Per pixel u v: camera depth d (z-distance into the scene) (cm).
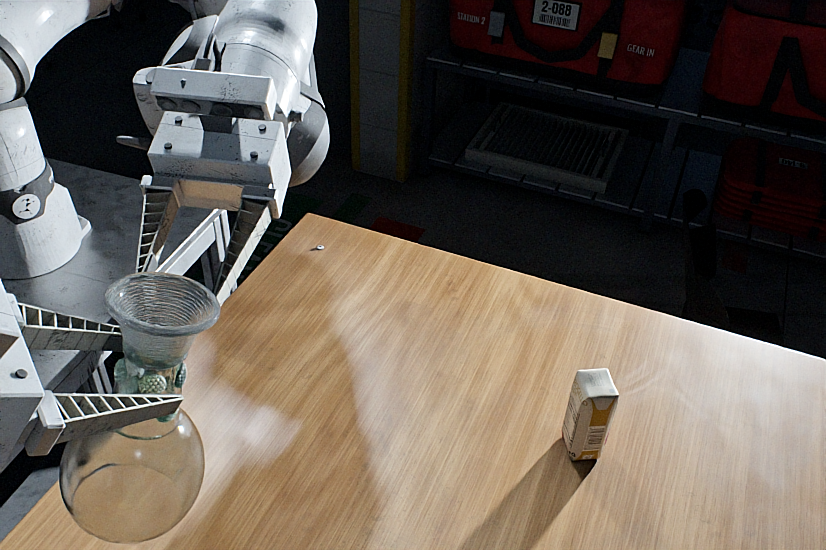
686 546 76.5
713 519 78.9
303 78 86.1
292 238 112.3
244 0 69.4
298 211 265.1
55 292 111.4
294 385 90.7
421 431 86.2
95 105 317.1
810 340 225.1
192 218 126.3
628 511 79.3
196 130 61.9
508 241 256.4
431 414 88.1
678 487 81.7
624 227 264.8
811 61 212.1
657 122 297.8
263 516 77.4
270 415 87.2
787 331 227.7
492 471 82.5
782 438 87.3
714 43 223.5
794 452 85.8
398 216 265.0
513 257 250.0
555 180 268.2
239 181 61.6
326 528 76.6
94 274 114.8
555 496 80.4
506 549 75.5
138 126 305.3
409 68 253.4
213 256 133.8
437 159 277.4
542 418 88.3
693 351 97.4
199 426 85.7
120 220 125.2
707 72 228.9
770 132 226.3
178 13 393.3
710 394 92.0
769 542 77.1
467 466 82.8
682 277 245.2
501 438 85.9
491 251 252.0
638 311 102.8
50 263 114.5
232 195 62.5
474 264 109.2
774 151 262.9
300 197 271.6
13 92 93.8
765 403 91.2
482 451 84.4
